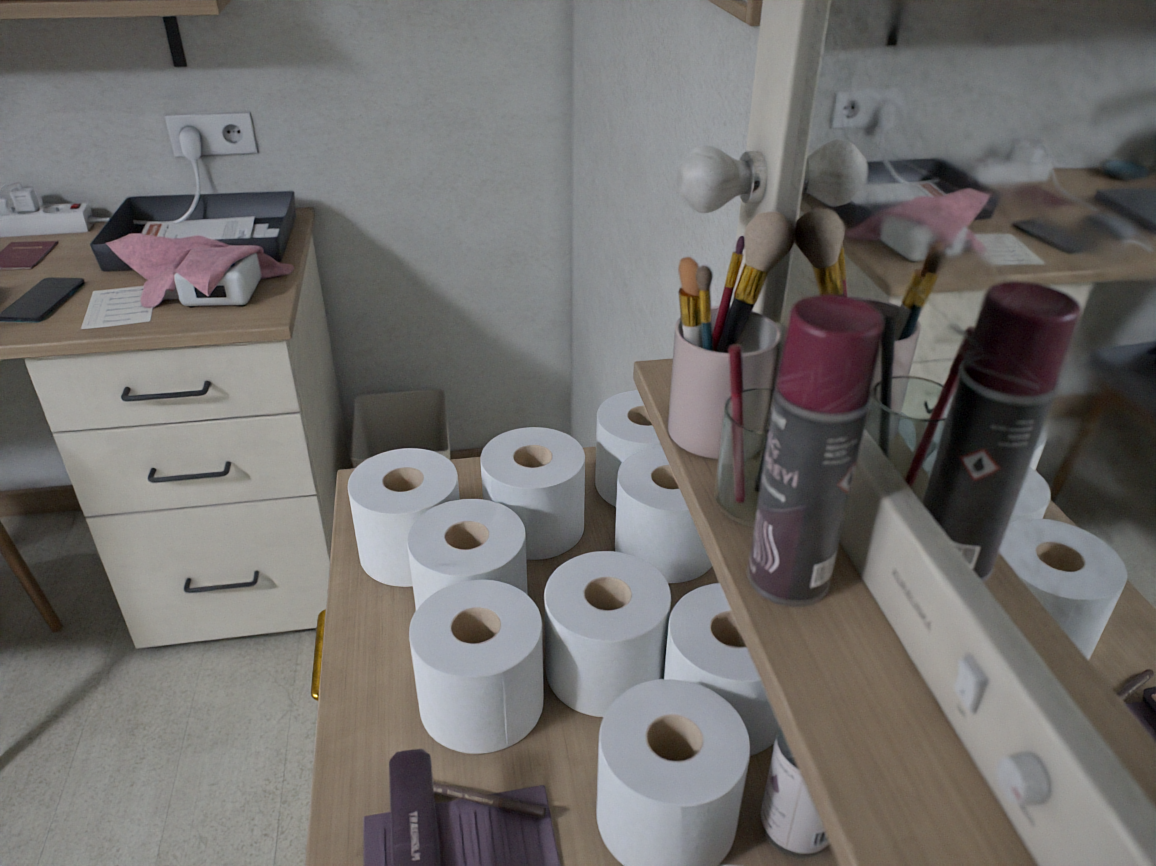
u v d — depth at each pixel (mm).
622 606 846
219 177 1880
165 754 1675
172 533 1698
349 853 716
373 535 930
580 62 1772
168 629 1827
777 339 709
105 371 1495
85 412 1530
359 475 958
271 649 1886
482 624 812
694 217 1105
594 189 1745
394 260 2044
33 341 1442
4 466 2169
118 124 1792
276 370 1546
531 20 1812
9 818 1566
